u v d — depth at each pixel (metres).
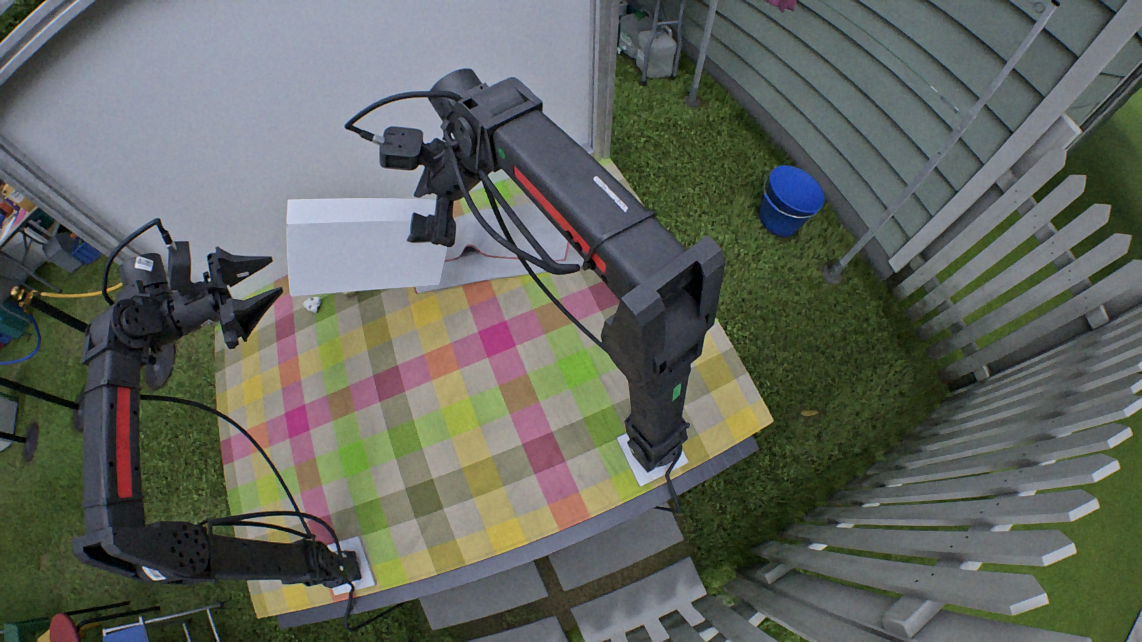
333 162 0.650
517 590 1.174
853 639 0.485
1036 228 0.776
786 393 1.435
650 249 0.279
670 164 1.910
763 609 0.800
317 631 1.073
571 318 0.569
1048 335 0.840
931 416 1.276
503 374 0.716
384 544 0.591
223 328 0.389
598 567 1.205
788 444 1.349
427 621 1.122
